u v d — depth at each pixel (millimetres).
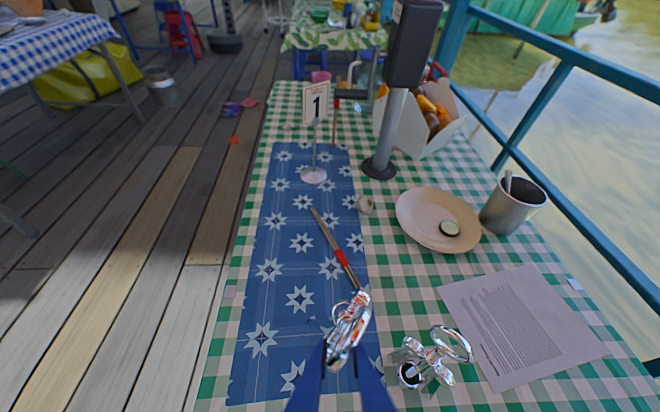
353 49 1893
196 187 1657
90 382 942
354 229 590
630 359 444
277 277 496
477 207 674
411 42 492
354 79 3123
